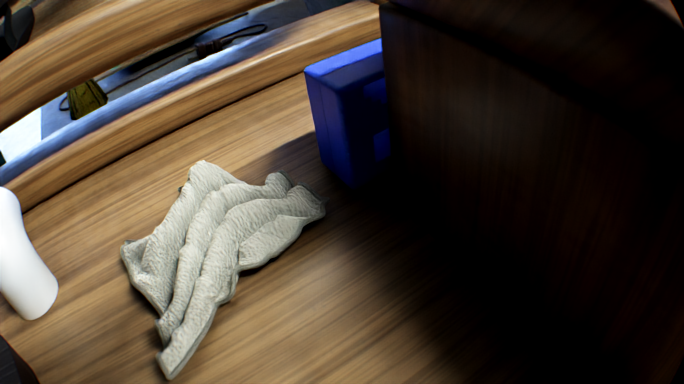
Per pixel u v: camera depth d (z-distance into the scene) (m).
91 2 0.187
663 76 0.060
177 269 0.161
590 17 0.070
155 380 0.141
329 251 0.176
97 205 0.221
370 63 0.179
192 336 0.145
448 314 0.147
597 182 0.087
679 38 0.051
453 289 0.154
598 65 0.074
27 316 0.163
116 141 0.243
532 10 0.083
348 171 0.192
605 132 0.079
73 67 0.191
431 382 0.130
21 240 0.160
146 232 0.200
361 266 0.168
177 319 0.150
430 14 0.115
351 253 0.174
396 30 0.134
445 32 0.114
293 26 0.304
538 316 0.127
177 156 0.243
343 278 0.165
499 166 0.117
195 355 0.148
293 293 0.163
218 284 0.164
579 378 0.116
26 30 0.172
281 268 0.173
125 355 0.150
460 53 0.112
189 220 0.171
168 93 0.255
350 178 0.194
